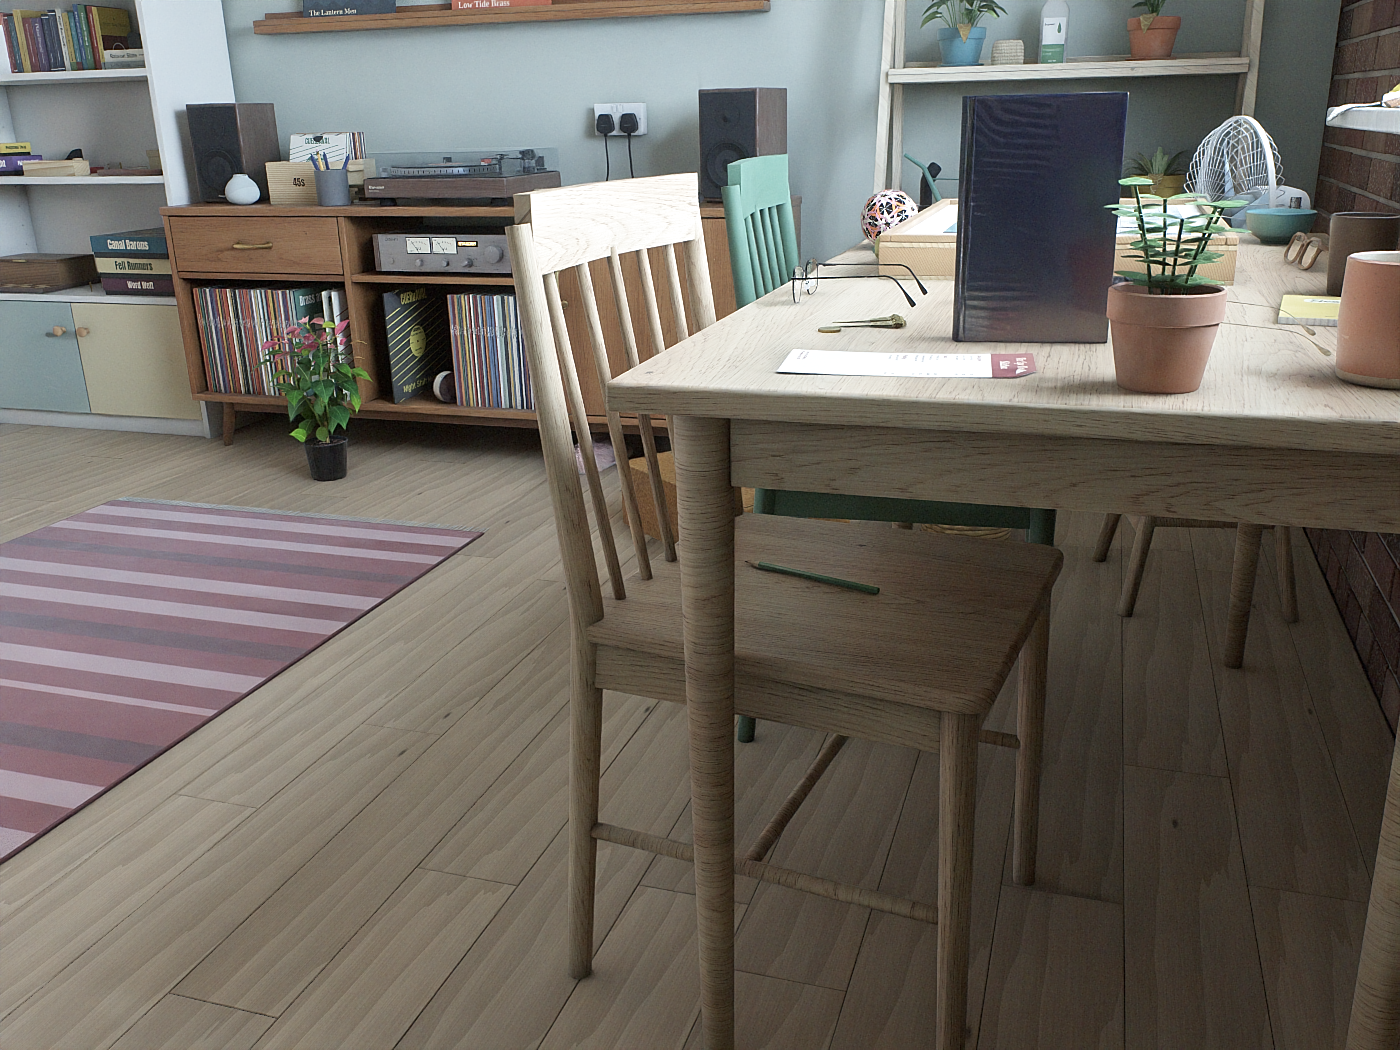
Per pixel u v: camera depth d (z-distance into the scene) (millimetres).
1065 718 1984
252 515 3083
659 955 1450
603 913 1528
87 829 1737
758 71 3356
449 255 3311
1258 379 953
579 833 1340
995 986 1386
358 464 3538
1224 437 865
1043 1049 1292
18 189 4164
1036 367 1015
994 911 1514
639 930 1495
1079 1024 1326
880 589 1317
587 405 3307
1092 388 936
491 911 1537
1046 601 1432
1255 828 1673
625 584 1348
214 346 3665
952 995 1188
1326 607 2390
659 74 3441
